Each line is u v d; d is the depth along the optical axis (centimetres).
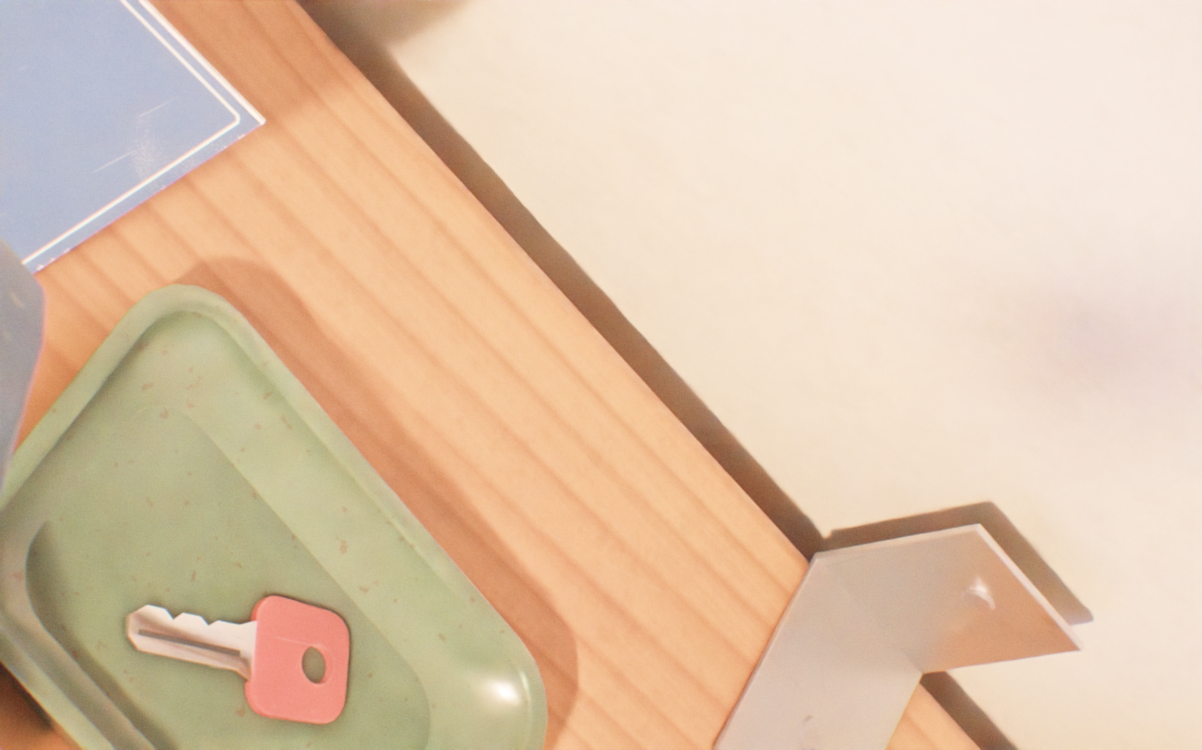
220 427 66.4
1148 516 73.8
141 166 57.6
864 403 75.3
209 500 66.1
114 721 63.8
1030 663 80.0
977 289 70.6
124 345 64.0
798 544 80.6
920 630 77.4
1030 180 67.4
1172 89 63.7
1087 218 67.5
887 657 78.0
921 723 78.7
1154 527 74.0
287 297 68.9
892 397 74.7
